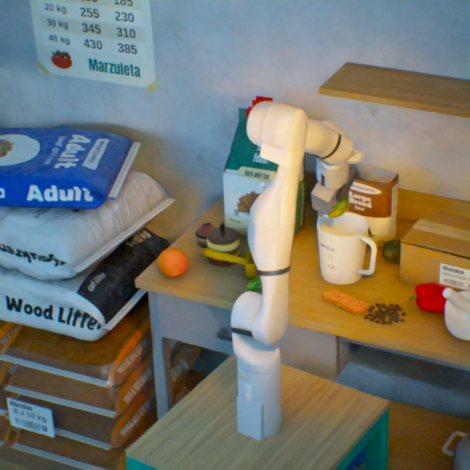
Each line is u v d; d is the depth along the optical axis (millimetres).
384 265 3303
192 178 3815
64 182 3382
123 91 3777
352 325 3059
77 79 3834
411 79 3270
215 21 3519
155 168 3861
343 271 3199
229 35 3521
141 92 3749
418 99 3155
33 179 3387
